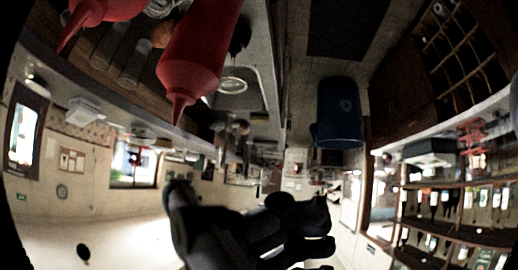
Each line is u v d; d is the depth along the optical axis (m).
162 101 0.694
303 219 0.066
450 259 0.453
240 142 1.626
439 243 0.671
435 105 0.682
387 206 4.841
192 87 0.159
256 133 1.197
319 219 0.065
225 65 0.438
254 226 0.063
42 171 0.778
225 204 6.610
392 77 1.198
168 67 0.140
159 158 4.703
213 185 6.849
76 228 1.245
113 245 1.598
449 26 0.398
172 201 0.051
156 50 0.357
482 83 0.325
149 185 4.382
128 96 0.481
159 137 0.698
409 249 1.041
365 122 2.776
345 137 1.589
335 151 3.934
